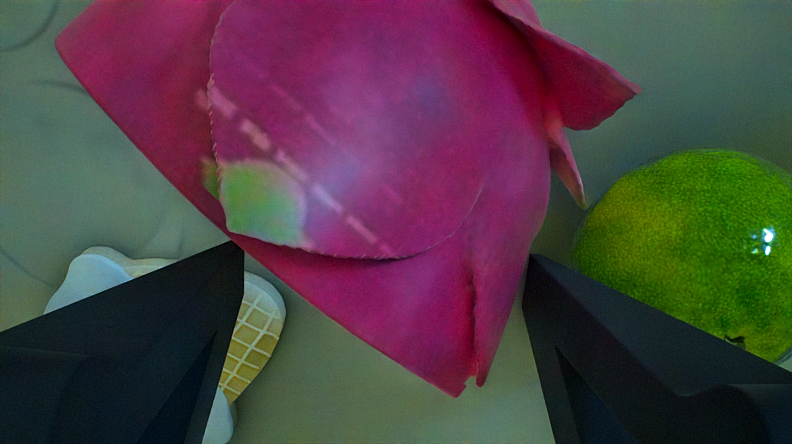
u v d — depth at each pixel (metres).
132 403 0.099
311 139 0.112
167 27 0.126
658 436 0.104
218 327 0.138
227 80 0.113
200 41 0.122
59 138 0.309
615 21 0.249
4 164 0.319
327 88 0.115
